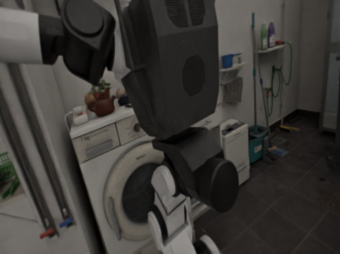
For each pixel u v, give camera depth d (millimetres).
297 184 1669
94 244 1004
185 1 406
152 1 361
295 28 2479
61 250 776
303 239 1244
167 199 683
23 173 649
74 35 368
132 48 456
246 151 1728
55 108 945
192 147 502
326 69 2039
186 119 464
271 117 2549
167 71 400
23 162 647
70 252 796
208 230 1465
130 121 935
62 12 365
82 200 1006
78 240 805
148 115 498
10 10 357
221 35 1872
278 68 2337
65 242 778
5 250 1255
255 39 2063
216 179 436
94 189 906
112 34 434
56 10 1174
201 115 495
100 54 398
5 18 343
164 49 384
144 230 1041
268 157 2107
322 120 2199
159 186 626
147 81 462
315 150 2029
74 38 375
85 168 868
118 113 917
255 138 2088
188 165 468
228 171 459
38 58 391
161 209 798
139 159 947
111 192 905
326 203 1439
